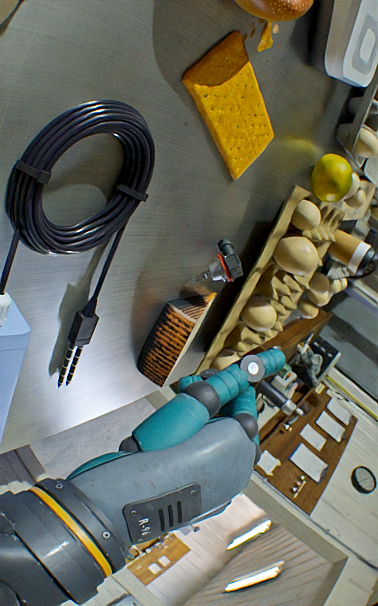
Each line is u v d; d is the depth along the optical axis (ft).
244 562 12.885
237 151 0.829
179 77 0.566
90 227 0.628
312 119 1.026
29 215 0.486
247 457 0.505
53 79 0.405
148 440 0.473
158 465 0.439
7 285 0.589
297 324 7.239
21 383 0.779
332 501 5.734
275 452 6.560
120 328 0.967
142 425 0.504
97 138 0.542
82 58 0.411
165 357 1.088
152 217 0.783
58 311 0.739
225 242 1.053
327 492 5.946
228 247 1.049
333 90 1.004
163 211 0.798
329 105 1.052
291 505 5.355
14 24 0.292
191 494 0.441
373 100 1.135
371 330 10.128
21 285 0.616
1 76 0.341
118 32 0.413
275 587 7.249
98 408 1.172
